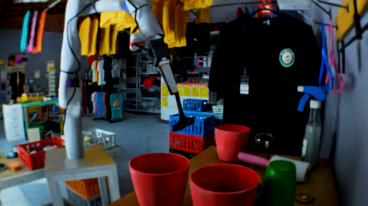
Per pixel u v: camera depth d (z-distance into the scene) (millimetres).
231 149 616
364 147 263
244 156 585
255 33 919
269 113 934
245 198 268
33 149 1348
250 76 954
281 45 875
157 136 4270
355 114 345
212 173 359
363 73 293
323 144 802
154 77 6783
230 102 1009
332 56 461
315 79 803
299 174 442
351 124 372
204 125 2627
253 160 561
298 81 862
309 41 805
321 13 861
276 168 310
